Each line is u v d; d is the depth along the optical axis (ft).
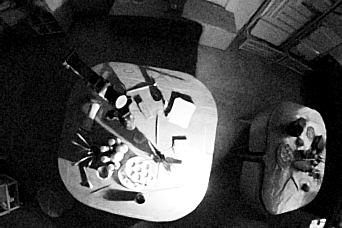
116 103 2.206
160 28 5.665
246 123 6.139
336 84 5.035
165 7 5.018
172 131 3.295
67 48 5.810
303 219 3.494
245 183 3.971
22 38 5.411
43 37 5.755
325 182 5.250
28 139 4.996
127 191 3.005
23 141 4.935
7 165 4.557
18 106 5.111
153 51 6.174
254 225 5.497
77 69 1.926
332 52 4.979
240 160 5.881
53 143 5.166
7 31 4.227
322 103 6.666
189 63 6.254
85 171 2.936
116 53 6.001
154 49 6.194
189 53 6.331
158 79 3.430
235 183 5.720
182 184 3.151
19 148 4.844
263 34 5.770
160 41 6.284
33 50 5.589
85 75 1.987
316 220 3.074
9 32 4.383
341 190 4.045
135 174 2.972
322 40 4.316
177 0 5.253
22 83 5.288
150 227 5.112
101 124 3.156
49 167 4.982
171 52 6.249
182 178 3.171
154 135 3.245
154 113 3.310
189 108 3.354
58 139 5.222
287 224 4.115
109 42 6.049
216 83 6.247
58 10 4.479
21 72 5.347
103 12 6.119
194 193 3.145
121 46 6.071
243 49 6.607
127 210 2.934
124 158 3.108
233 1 4.829
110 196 2.943
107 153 2.809
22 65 5.400
